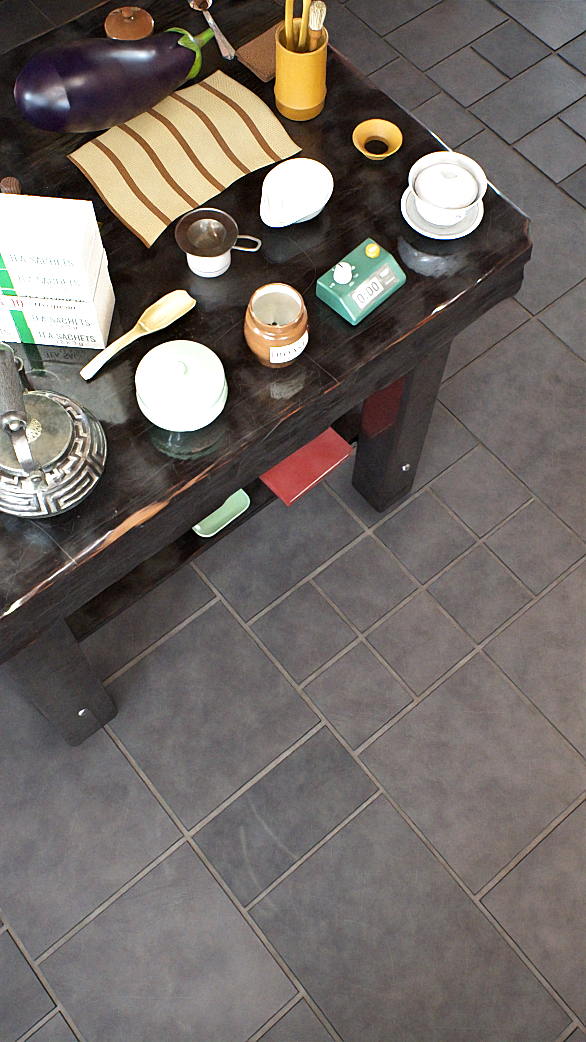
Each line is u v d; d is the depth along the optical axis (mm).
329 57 1390
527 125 2349
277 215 1254
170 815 1671
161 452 1120
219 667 1778
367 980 1569
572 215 2237
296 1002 1557
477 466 1961
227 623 1813
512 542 1893
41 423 1022
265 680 1769
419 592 1850
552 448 1982
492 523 1909
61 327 1140
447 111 2363
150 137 1319
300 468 1737
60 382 1157
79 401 1146
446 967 1579
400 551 1880
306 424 1201
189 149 1311
